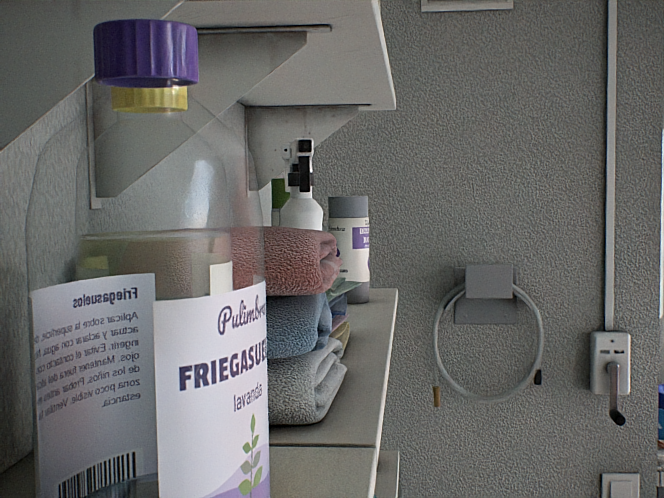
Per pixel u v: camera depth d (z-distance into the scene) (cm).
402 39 194.0
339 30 75.0
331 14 68.0
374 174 197.0
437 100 194.4
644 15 188.9
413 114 195.1
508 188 194.5
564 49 191.0
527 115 192.9
